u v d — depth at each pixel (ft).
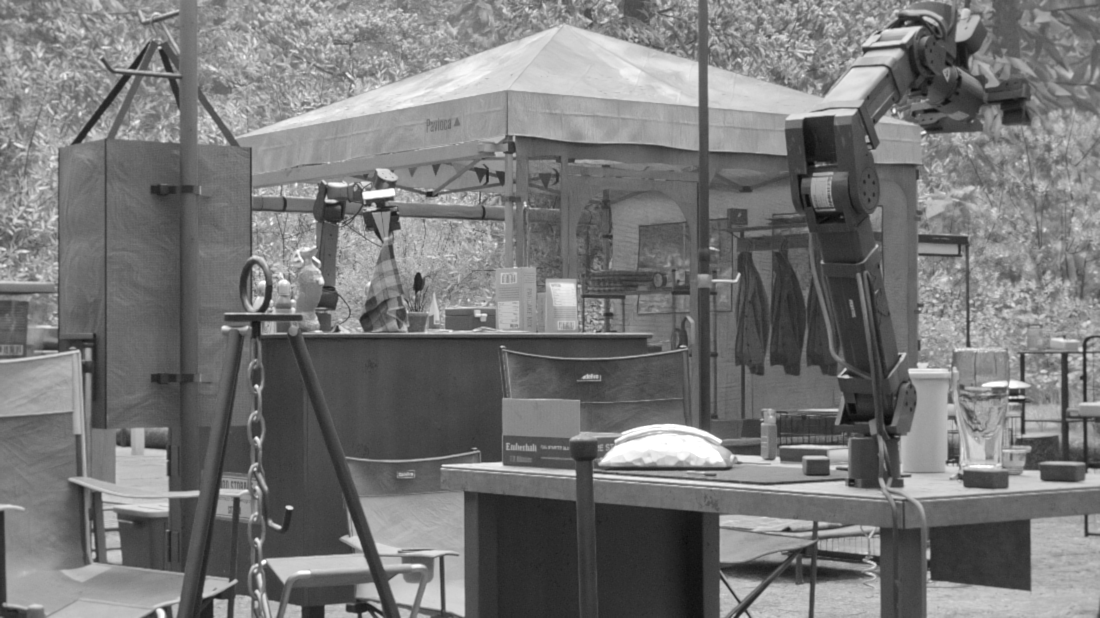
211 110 18.852
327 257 20.849
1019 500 7.814
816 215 7.828
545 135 35.787
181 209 18.226
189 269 18.194
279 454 19.152
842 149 7.690
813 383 39.492
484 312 22.132
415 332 20.131
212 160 18.604
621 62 40.825
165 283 18.298
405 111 37.905
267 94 118.159
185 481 18.157
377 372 19.288
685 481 8.461
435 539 18.597
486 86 37.847
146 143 18.230
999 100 8.634
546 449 9.504
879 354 7.953
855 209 7.753
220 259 18.632
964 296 92.865
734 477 8.482
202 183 18.535
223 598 15.175
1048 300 95.425
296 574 15.548
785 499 7.927
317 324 19.632
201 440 20.387
